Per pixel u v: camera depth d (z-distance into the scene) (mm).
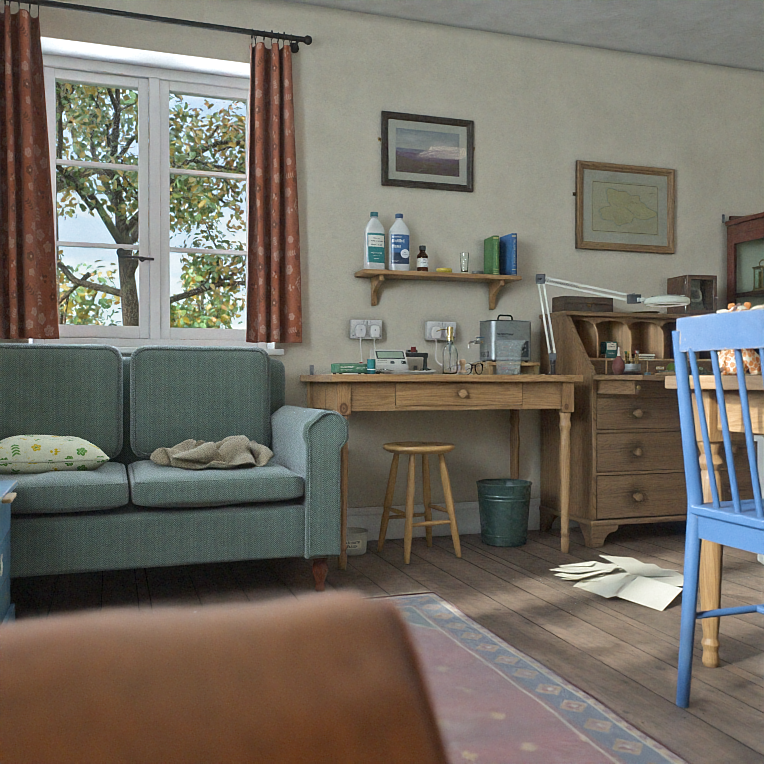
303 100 3663
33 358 2997
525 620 2509
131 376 3135
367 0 3628
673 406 3725
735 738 1693
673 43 4097
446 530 3871
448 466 3895
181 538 2650
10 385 2969
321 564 2832
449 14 3766
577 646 2266
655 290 4264
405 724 336
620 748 1629
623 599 2751
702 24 3882
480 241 3944
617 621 2501
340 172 3719
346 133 3727
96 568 2570
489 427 3963
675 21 3848
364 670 353
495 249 3819
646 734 1691
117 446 3115
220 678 338
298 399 3660
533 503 4024
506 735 1686
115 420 3106
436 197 3870
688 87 4324
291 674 346
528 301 4028
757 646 2274
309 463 2764
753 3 3671
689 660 1848
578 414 3697
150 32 3452
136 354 3146
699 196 4350
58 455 2652
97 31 3385
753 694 1928
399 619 387
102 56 3515
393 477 3456
